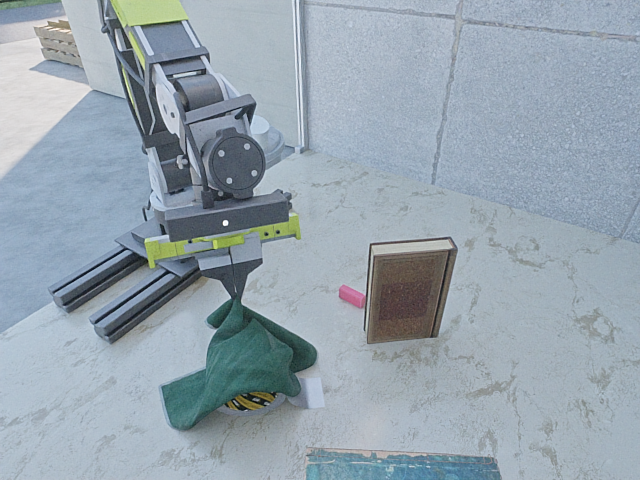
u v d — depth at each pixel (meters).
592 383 0.589
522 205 0.937
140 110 0.631
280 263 0.804
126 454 0.517
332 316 0.694
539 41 0.765
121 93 4.000
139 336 0.665
